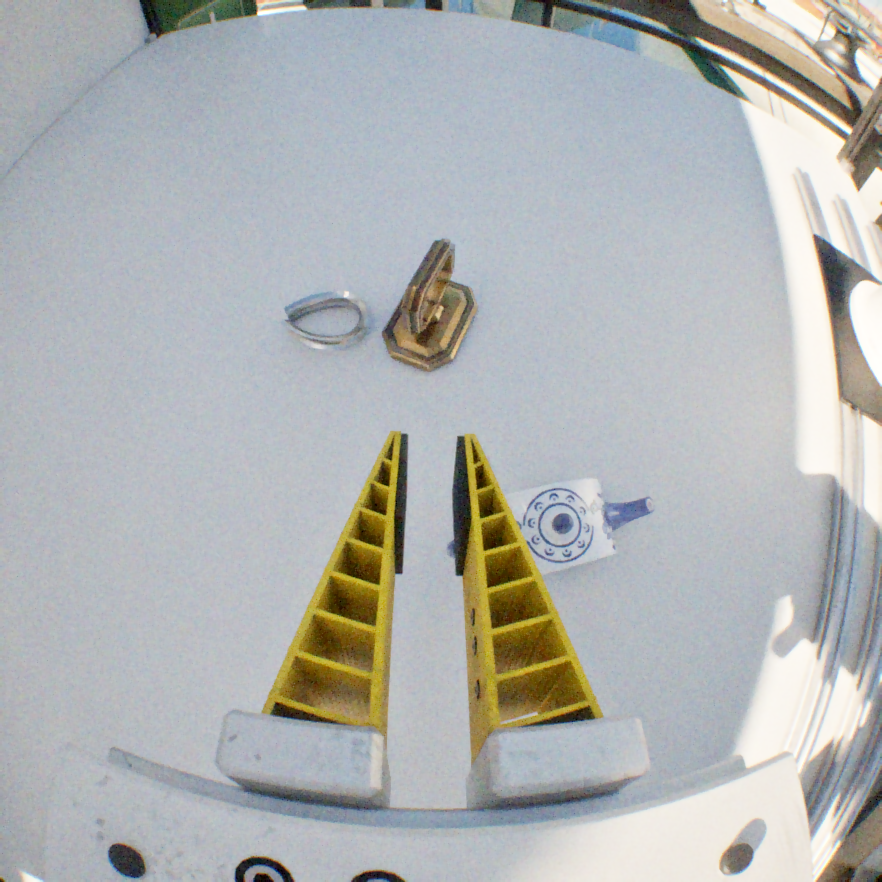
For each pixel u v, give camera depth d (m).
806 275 0.312
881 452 0.250
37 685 0.193
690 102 0.404
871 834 0.404
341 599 0.093
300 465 0.252
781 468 0.252
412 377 0.270
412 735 0.204
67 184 0.361
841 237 0.339
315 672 0.075
